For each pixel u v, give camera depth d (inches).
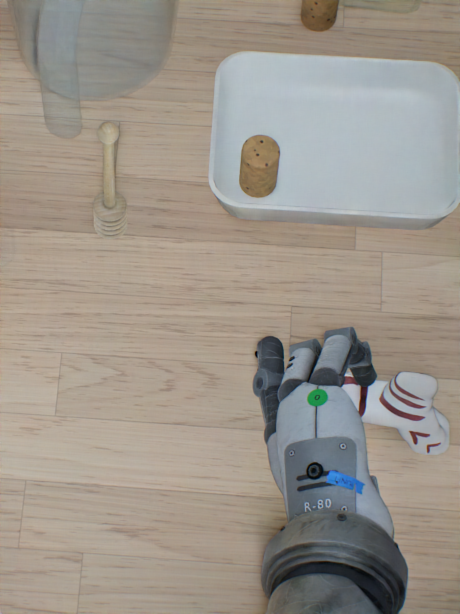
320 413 33.05
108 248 42.18
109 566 38.70
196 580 38.52
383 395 38.06
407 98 43.61
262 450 39.82
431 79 43.22
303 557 31.06
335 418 32.97
